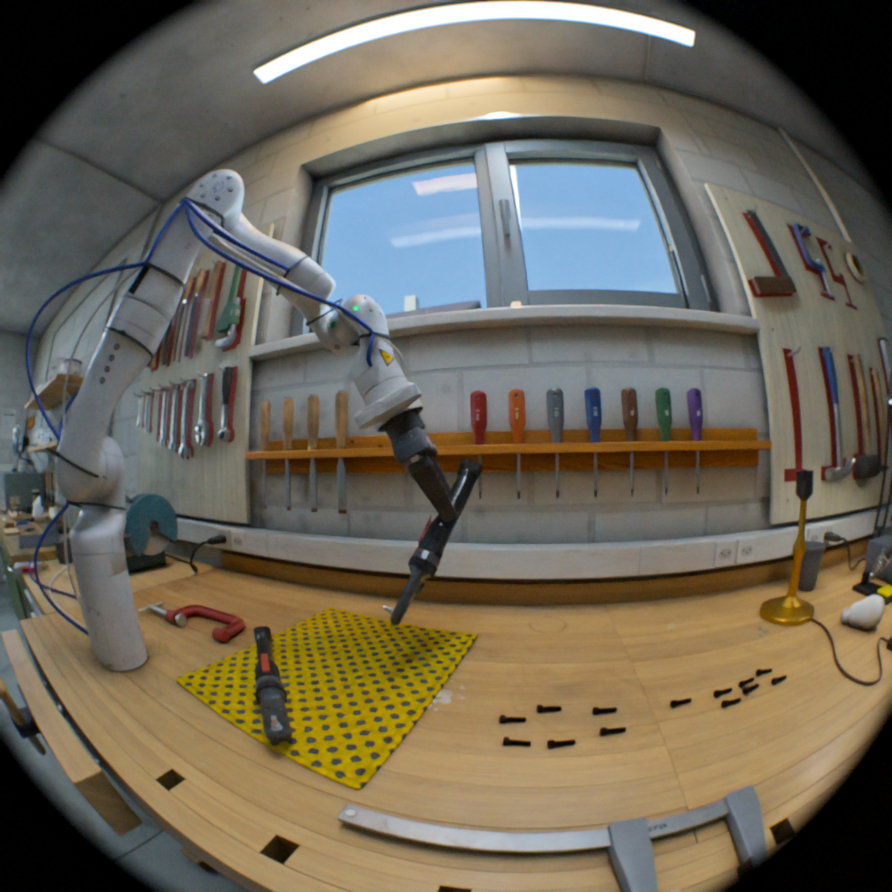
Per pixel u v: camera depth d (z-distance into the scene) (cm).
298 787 20.3
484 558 67.3
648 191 72.7
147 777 13.8
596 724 28.9
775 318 52.2
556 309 65.4
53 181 45.1
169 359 94.2
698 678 31.7
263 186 92.0
